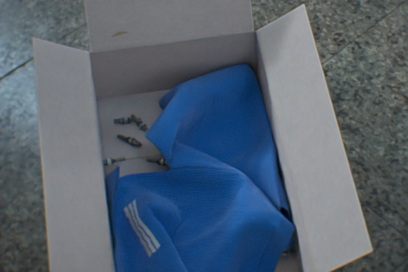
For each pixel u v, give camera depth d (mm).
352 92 1787
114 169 1697
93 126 1609
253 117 1728
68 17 1890
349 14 1890
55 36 1864
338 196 1499
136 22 1700
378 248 1611
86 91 1645
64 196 1503
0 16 1893
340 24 1876
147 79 1764
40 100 1588
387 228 1631
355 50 1841
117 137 1729
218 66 1768
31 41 1858
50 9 1902
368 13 1891
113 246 1614
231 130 1726
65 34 1867
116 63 1727
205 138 1712
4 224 1640
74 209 1497
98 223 1503
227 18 1715
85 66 1676
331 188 1512
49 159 1529
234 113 1735
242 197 1592
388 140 1729
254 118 1726
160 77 1765
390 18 1884
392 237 1622
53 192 1497
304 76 1630
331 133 1555
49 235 1450
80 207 1505
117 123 1748
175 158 1654
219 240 1569
